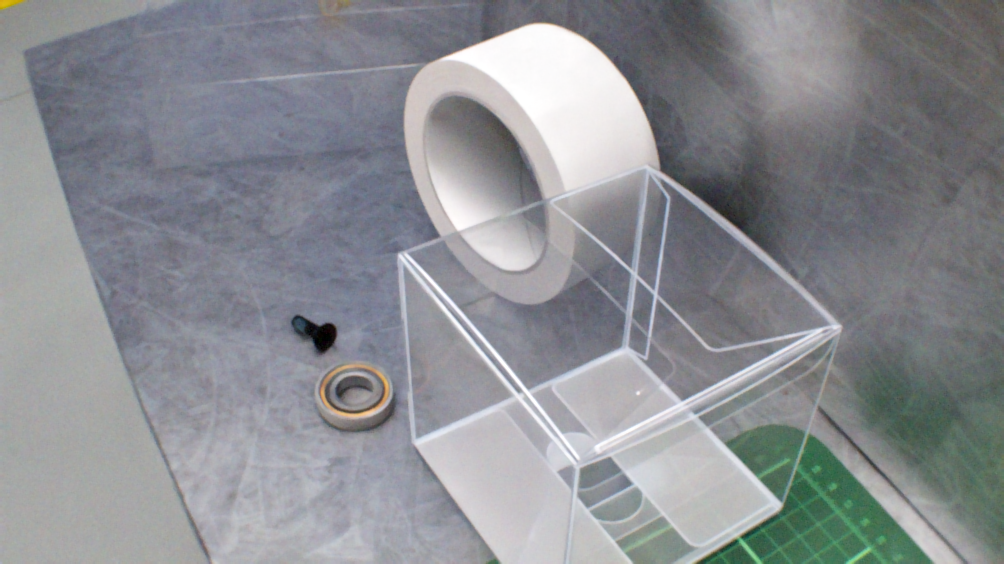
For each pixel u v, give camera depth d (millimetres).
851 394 382
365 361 405
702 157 420
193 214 479
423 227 477
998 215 289
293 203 487
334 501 363
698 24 391
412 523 358
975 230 300
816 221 369
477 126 453
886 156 326
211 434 383
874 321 357
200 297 438
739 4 365
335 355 416
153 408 390
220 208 483
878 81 317
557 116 374
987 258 298
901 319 344
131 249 459
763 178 389
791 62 352
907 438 359
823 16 329
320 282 448
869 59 317
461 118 443
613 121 385
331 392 393
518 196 465
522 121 375
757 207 398
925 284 328
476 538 354
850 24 319
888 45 307
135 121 536
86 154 513
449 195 451
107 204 483
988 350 309
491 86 380
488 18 544
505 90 374
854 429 386
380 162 513
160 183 496
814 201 367
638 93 445
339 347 420
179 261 454
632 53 438
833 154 349
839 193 353
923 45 294
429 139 437
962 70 283
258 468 372
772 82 365
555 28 409
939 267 319
